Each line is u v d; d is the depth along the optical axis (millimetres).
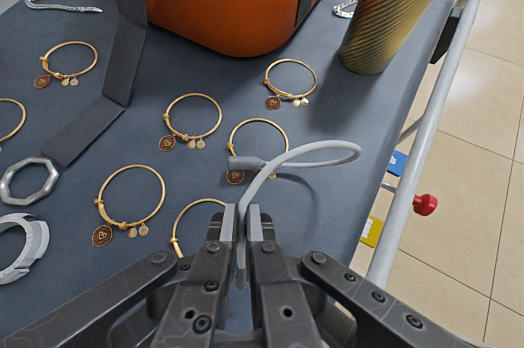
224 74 273
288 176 222
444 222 839
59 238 200
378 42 232
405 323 57
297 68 277
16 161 229
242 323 175
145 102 257
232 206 118
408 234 822
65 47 290
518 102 1046
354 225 206
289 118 249
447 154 946
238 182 219
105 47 291
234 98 259
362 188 218
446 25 454
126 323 73
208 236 97
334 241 199
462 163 931
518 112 1025
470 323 720
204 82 269
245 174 223
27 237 190
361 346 63
